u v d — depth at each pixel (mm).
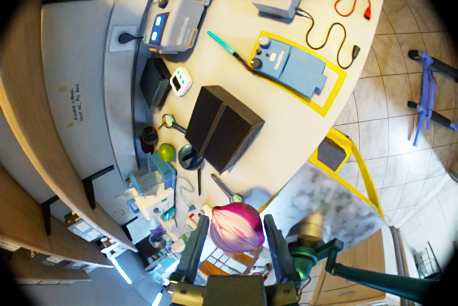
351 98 677
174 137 473
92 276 633
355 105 672
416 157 295
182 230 909
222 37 241
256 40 206
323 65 142
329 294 413
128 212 875
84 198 325
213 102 246
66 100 217
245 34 212
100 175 499
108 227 456
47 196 199
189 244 112
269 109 247
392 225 474
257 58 187
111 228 503
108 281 906
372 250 401
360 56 107
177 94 355
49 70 104
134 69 406
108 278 989
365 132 669
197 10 206
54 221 207
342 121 783
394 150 488
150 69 346
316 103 191
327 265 162
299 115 217
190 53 305
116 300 613
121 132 464
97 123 390
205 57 285
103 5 128
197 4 192
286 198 343
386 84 417
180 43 248
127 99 409
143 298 1384
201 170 440
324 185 266
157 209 542
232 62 253
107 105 348
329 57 146
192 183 508
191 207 572
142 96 506
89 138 381
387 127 510
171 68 367
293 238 314
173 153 477
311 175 281
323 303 365
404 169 411
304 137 224
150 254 6831
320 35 137
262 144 281
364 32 80
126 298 880
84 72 235
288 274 66
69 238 264
